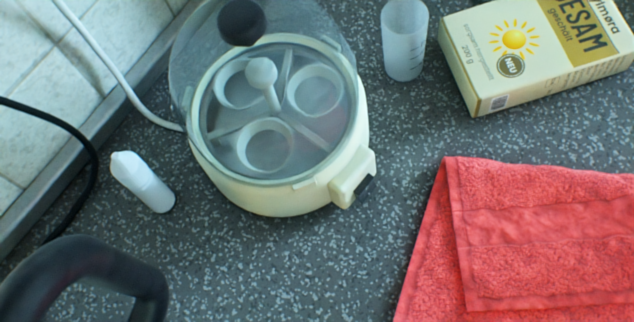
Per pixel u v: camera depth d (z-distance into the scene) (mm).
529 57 504
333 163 452
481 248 470
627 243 462
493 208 482
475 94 496
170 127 544
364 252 486
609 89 524
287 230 500
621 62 509
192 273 493
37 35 452
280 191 449
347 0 589
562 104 523
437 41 560
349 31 574
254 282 485
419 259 475
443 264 472
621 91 523
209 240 503
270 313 474
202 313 479
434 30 566
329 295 475
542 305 449
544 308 452
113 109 538
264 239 499
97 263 317
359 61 560
